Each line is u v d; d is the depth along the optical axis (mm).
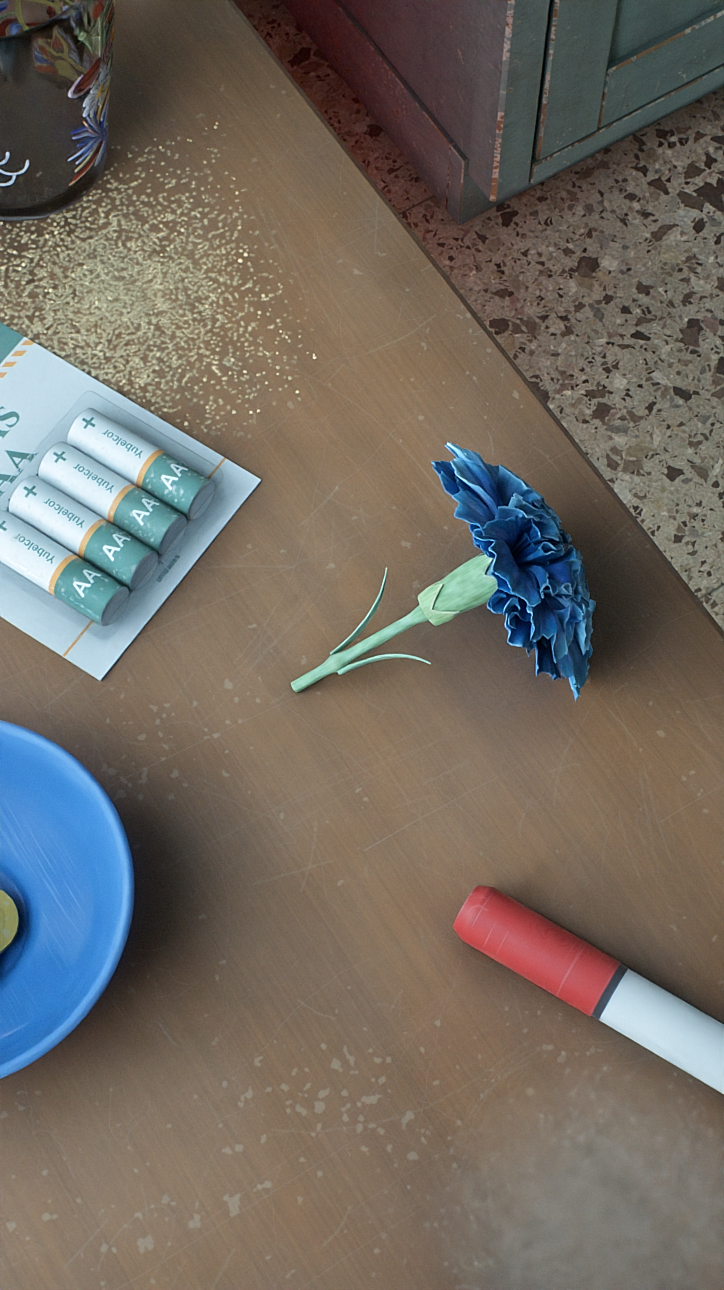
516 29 1329
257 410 666
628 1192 561
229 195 704
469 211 1576
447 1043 579
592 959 571
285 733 619
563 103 1436
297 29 1668
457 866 601
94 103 658
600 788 611
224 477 655
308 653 630
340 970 588
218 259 692
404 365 674
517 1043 579
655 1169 564
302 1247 555
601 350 1537
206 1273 552
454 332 680
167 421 665
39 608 636
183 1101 572
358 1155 566
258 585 640
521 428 664
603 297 1557
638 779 613
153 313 683
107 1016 582
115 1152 566
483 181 1487
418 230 1584
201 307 683
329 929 593
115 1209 559
